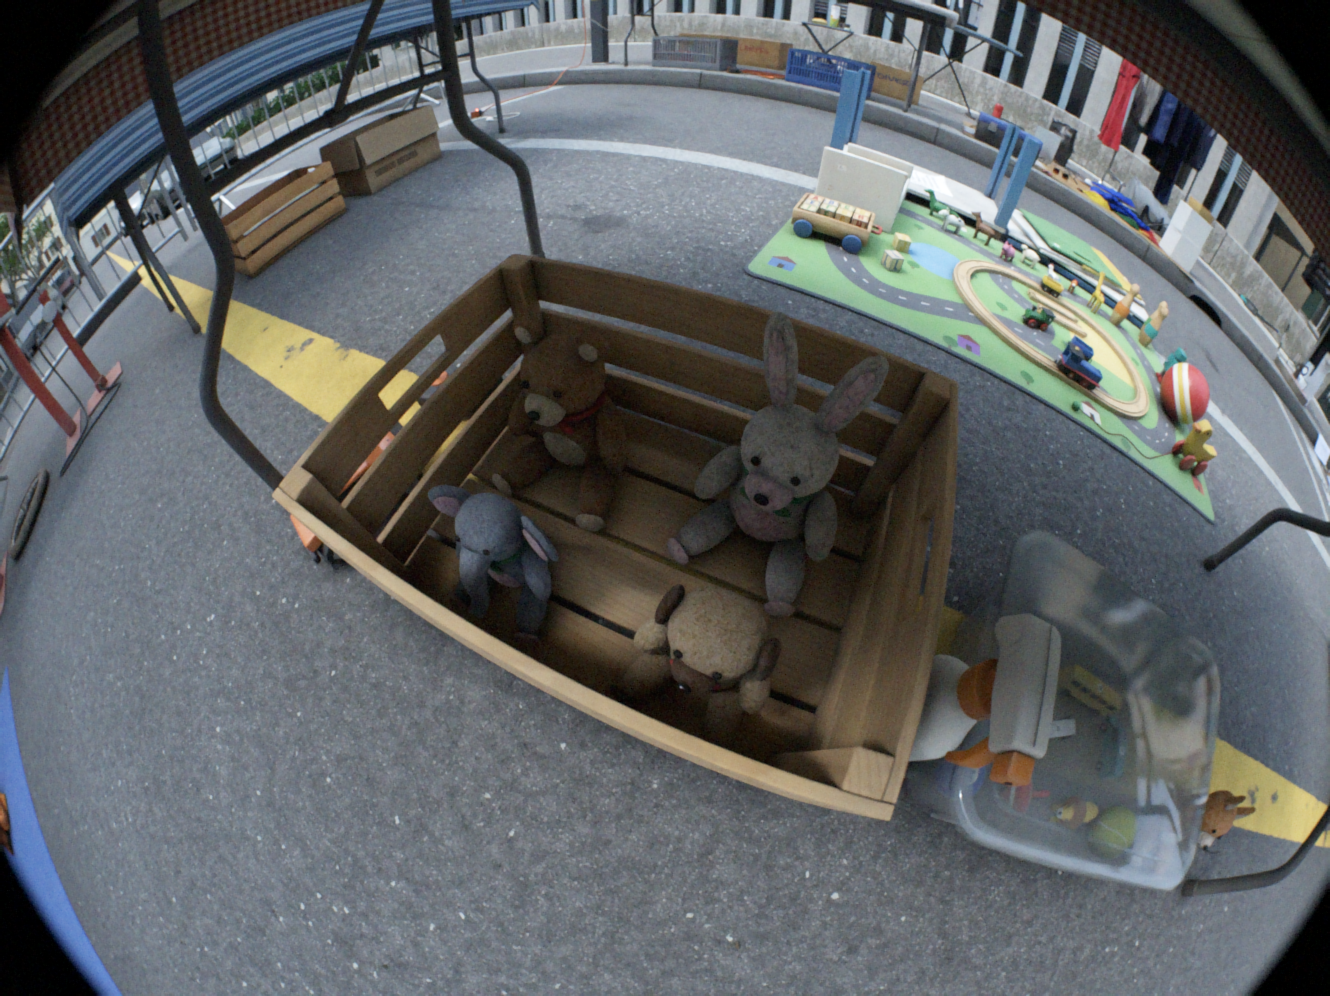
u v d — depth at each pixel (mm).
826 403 317
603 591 445
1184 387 582
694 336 424
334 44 591
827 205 844
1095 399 650
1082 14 138
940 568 250
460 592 415
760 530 426
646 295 405
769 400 451
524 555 380
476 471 516
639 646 360
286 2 169
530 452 487
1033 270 945
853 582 455
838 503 505
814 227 838
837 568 463
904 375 355
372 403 332
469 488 504
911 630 252
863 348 354
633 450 536
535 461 486
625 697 372
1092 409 642
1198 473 569
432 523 470
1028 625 185
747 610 295
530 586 387
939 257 884
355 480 435
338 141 1058
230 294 299
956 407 324
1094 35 151
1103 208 1477
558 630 423
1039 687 163
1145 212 1747
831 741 301
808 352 384
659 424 558
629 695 373
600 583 450
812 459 334
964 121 2174
